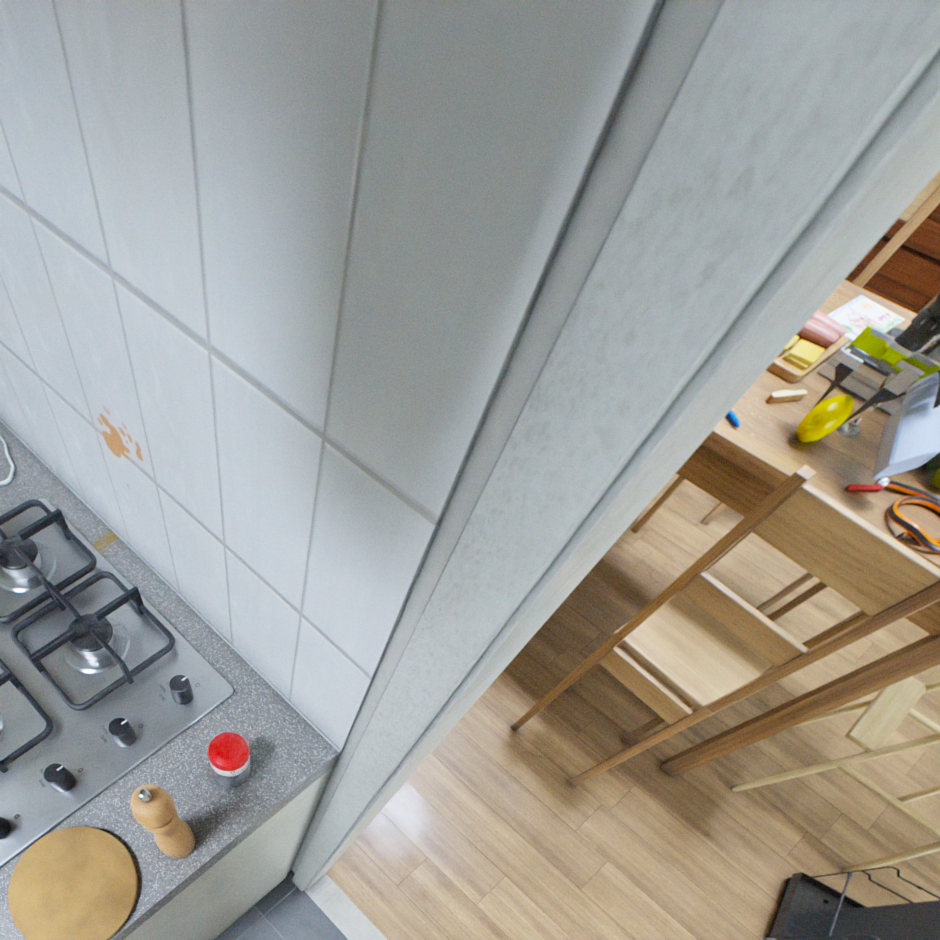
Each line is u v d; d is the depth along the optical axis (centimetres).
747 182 12.1
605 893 141.7
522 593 24.4
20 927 48.4
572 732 157.8
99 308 36.3
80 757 54.6
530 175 15.1
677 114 12.3
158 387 37.0
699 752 140.3
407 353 21.4
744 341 14.4
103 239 31.3
